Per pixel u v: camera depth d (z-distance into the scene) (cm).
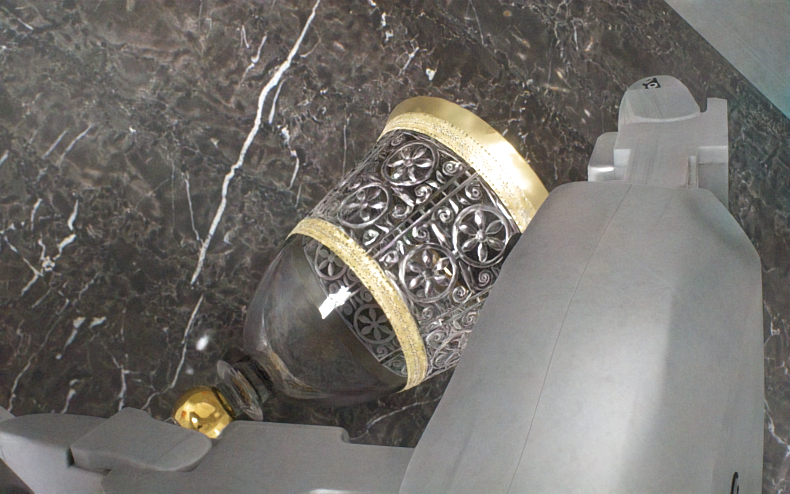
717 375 13.9
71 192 32.4
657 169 18.1
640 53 43.6
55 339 31.1
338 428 17.1
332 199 30.1
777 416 41.6
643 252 14.7
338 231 28.7
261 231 34.7
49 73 33.1
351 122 37.1
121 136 33.5
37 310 31.1
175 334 32.6
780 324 42.9
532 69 41.0
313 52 37.2
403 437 34.9
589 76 42.1
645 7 44.3
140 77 34.3
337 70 37.4
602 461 12.4
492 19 40.8
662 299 13.8
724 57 45.5
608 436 12.6
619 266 14.5
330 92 37.1
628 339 13.3
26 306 31.0
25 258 31.3
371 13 38.6
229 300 33.6
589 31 42.7
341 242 28.5
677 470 12.6
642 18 44.1
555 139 40.6
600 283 14.3
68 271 31.8
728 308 14.8
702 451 13.1
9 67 32.6
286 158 35.7
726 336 14.5
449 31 39.8
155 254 33.0
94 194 32.7
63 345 31.2
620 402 12.8
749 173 44.4
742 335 15.0
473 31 40.3
